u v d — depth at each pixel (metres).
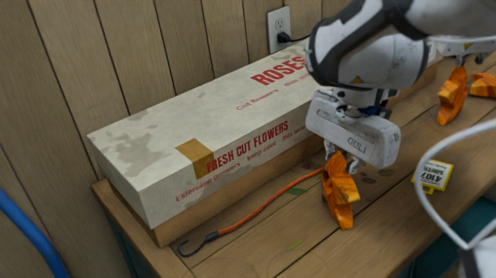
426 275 1.219
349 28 0.531
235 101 0.983
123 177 0.800
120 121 0.959
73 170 1.012
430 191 0.914
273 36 1.231
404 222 0.855
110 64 0.962
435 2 0.422
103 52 0.940
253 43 1.205
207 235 0.859
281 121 0.922
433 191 0.918
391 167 0.996
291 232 0.862
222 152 0.846
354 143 0.774
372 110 0.799
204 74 1.139
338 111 0.792
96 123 1.000
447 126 1.106
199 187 0.846
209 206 0.899
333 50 0.571
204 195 0.865
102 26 0.915
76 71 0.919
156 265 0.828
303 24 1.297
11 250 0.994
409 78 0.621
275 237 0.855
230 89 1.034
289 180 0.993
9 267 1.008
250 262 0.811
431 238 0.829
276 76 1.066
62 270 0.806
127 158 0.839
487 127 0.333
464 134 0.346
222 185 0.887
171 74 1.076
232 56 1.175
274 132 0.923
